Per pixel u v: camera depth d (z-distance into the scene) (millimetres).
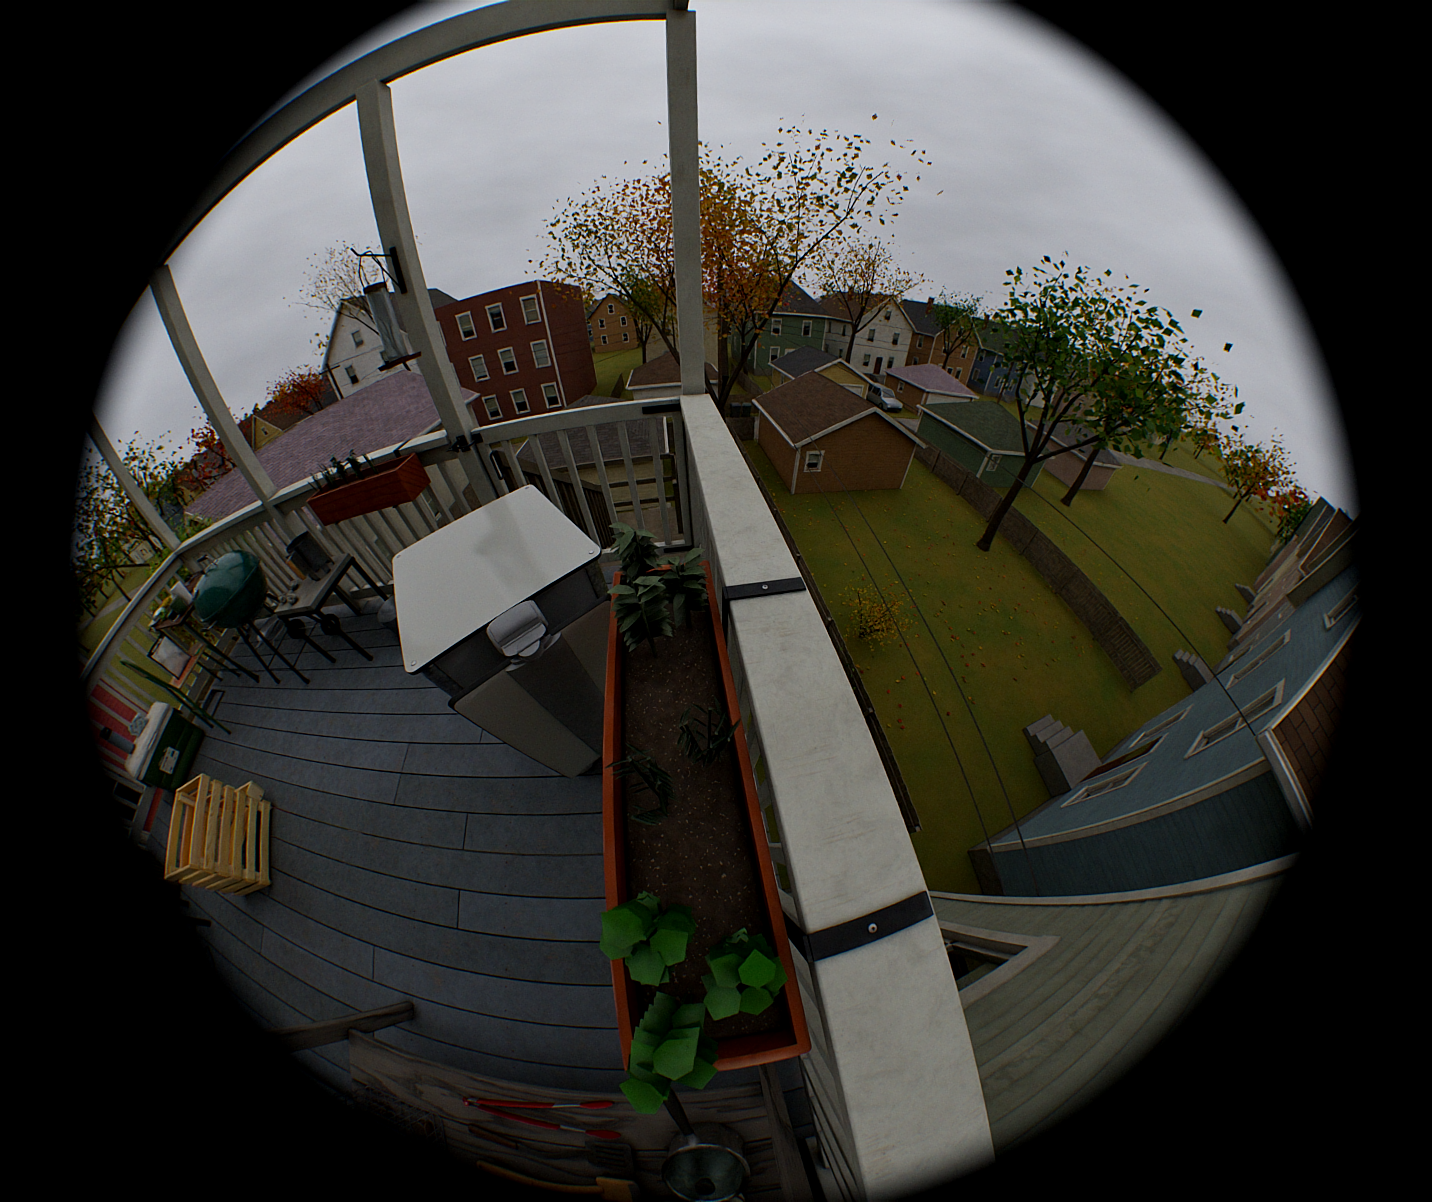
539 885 788
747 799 298
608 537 3535
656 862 276
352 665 1313
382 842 765
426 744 1086
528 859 844
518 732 579
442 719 1176
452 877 748
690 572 398
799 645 395
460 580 583
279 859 535
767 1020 164
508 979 547
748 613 431
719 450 794
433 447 1078
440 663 481
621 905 166
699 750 328
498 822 919
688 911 192
